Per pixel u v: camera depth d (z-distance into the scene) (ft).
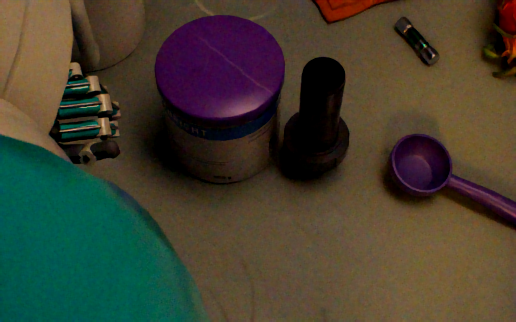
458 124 2.317
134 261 0.324
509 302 2.061
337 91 1.905
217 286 2.089
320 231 2.161
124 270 0.311
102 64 2.390
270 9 2.519
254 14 2.510
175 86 1.967
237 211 2.190
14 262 0.261
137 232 0.342
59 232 0.285
